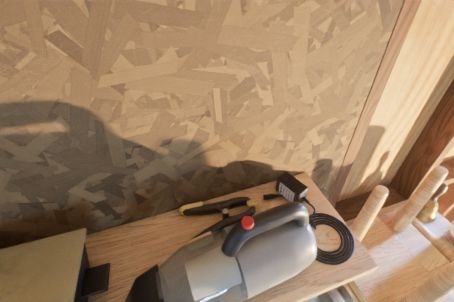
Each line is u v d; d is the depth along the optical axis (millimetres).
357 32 386
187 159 435
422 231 786
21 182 358
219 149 445
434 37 565
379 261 710
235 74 362
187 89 352
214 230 446
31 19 248
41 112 307
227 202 491
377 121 696
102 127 345
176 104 361
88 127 339
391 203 918
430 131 783
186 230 470
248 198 498
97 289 334
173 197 486
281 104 427
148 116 358
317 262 418
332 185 666
